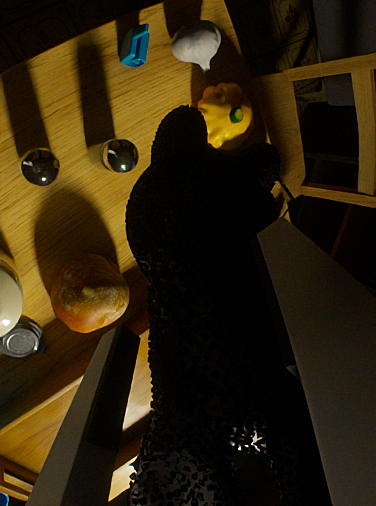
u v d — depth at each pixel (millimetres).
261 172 120
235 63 366
